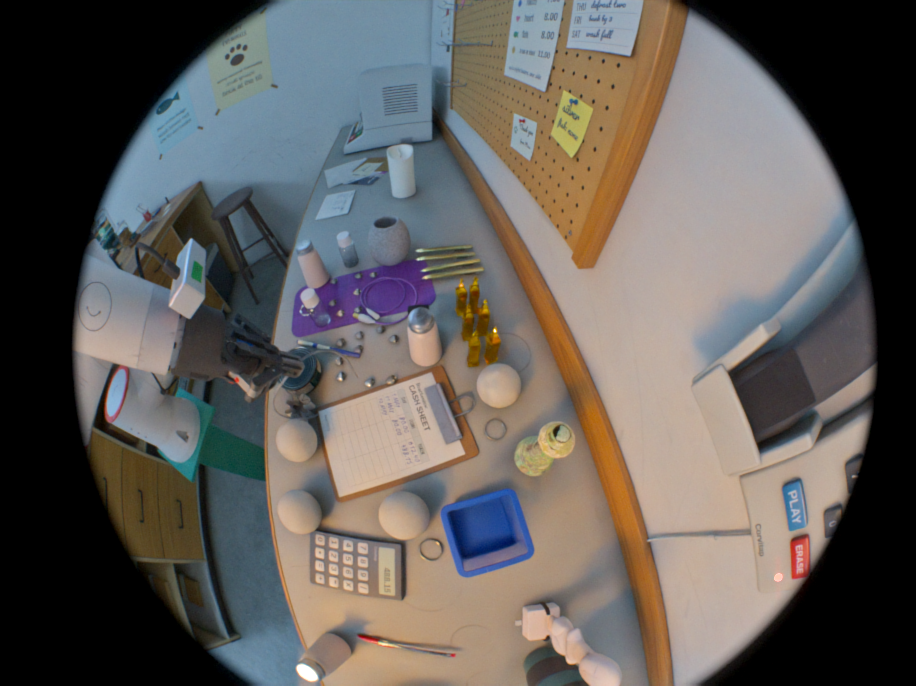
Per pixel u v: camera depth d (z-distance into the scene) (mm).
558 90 262
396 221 546
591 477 404
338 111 1158
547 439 285
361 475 383
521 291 589
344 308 540
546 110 308
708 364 203
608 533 355
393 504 318
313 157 1360
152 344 122
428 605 291
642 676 187
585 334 419
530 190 437
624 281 305
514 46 296
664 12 65
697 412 221
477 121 588
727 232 153
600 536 353
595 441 405
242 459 546
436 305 556
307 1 420
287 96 927
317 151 1336
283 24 490
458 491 387
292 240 1839
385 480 383
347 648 222
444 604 294
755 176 106
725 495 176
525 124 376
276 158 1245
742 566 129
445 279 593
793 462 82
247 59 570
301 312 527
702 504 206
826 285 64
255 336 261
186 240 1311
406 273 595
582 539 352
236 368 209
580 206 318
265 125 1017
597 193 271
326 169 898
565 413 458
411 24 787
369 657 226
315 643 199
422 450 411
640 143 196
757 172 102
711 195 155
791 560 56
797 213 82
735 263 154
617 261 309
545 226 465
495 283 595
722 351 185
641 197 238
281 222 1666
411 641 254
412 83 769
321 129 1218
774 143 75
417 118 918
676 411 251
